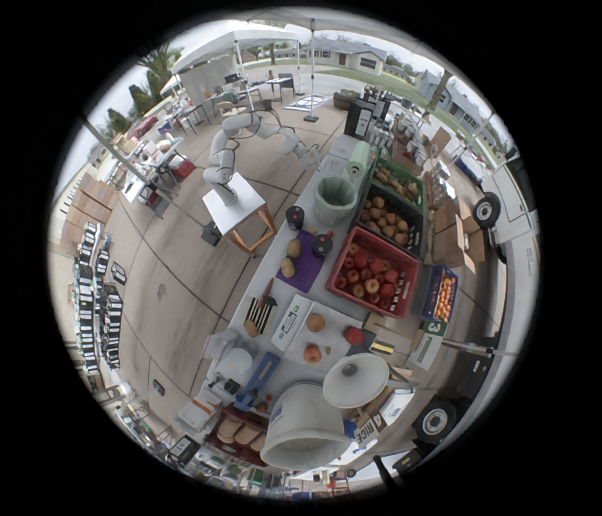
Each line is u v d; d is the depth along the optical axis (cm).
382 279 63.5
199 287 148.1
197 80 144.8
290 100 267.0
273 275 74.4
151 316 138.6
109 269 165.2
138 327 132.7
